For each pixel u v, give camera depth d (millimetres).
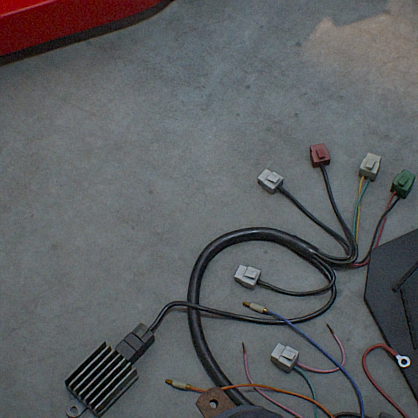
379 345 1116
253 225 1190
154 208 1202
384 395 1096
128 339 1109
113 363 1098
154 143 1241
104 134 1248
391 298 1139
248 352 1123
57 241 1186
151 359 1121
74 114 1261
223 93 1270
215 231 1188
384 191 1206
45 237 1188
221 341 1129
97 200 1208
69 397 1104
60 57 1299
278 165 1224
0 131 1252
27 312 1148
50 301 1153
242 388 1105
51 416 1096
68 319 1144
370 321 1136
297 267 1166
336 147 1233
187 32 1312
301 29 1310
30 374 1117
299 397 1099
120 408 1098
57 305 1151
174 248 1179
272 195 1207
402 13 1318
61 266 1172
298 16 1319
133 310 1147
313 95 1266
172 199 1207
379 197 1203
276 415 1008
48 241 1186
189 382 1109
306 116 1253
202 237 1185
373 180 1209
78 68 1291
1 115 1262
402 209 1195
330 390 1102
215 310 1131
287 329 1133
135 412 1096
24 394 1107
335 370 1109
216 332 1133
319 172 1219
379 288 1145
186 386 1098
